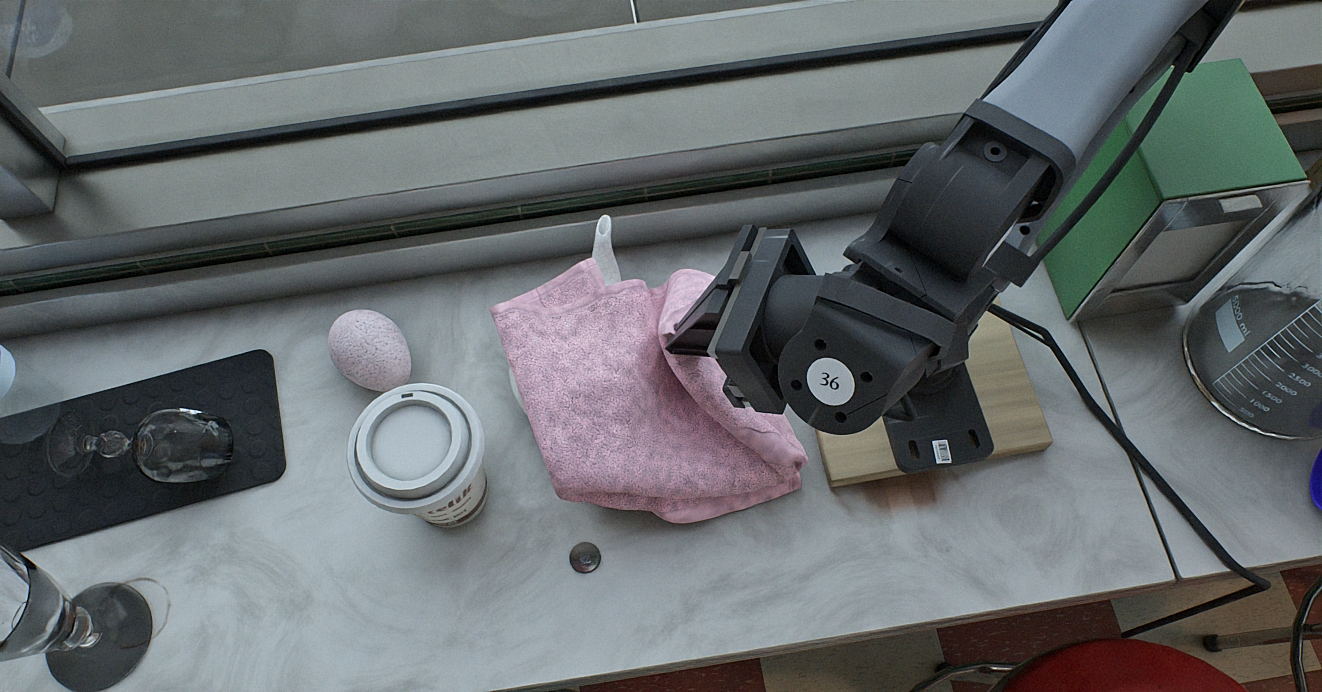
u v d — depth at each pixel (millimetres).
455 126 781
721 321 570
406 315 812
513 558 717
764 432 692
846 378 468
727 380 599
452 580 711
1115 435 741
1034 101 482
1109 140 677
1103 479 730
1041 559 705
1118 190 676
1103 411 747
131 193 762
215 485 746
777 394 600
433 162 766
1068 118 476
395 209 773
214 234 765
